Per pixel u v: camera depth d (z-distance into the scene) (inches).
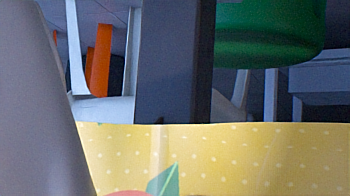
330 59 85.32
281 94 139.50
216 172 8.69
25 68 2.87
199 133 8.89
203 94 23.14
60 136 2.67
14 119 2.61
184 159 8.96
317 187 7.96
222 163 8.63
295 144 8.09
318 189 7.95
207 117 23.62
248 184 8.40
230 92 143.51
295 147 8.10
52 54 3.18
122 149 9.47
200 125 8.88
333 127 7.79
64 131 2.71
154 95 22.94
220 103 66.20
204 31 23.29
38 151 2.54
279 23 35.52
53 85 2.90
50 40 3.42
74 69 70.96
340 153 7.80
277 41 37.84
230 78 128.41
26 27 3.15
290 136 8.10
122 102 66.72
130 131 9.45
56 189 2.47
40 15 3.66
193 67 22.42
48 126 2.66
